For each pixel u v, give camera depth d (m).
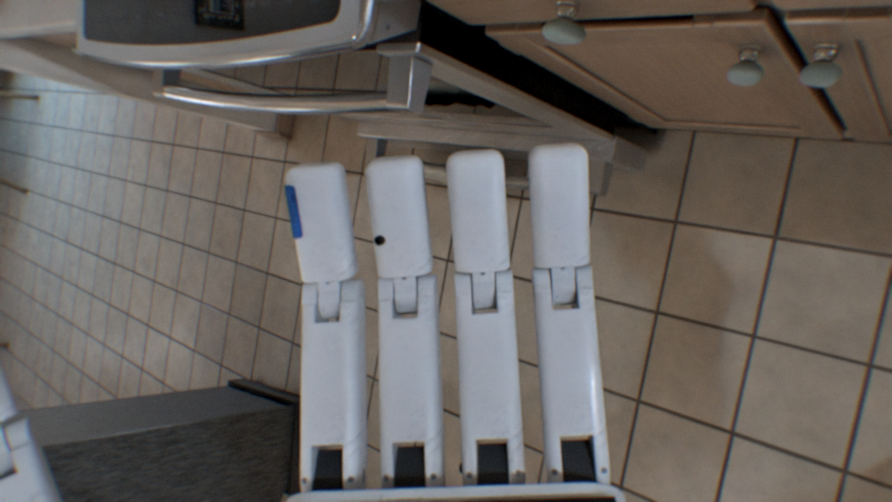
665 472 1.362
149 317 2.808
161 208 2.784
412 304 0.161
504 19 0.756
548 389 0.151
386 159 0.153
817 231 1.205
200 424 1.724
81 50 1.147
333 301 0.162
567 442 0.152
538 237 0.154
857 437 1.149
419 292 0.160
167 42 0.945
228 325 2.417
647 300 1.406
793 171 1.235
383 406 0.154
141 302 2.858
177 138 2.726
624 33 0.729
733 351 1.288
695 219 1.349
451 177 0.151
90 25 1.115
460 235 0.154
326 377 0.157
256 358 2.296
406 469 0.152
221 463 1.782
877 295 1.140
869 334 1.145
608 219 1.472
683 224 1.365
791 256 1.230
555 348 0.153
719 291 1.311
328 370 0.157
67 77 1.670
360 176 2.001
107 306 3.071
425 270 0.158
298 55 0.758
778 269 1.244
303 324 0.161
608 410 1.450
